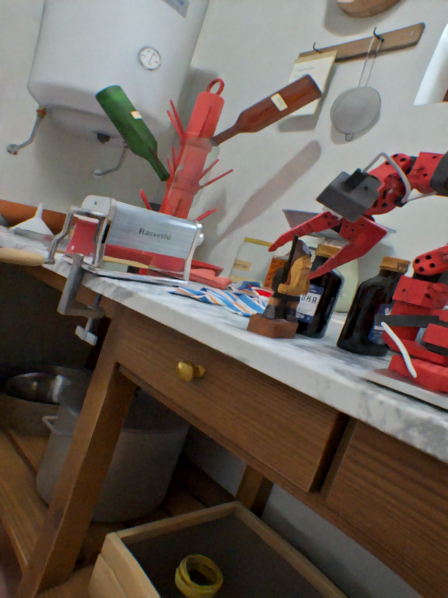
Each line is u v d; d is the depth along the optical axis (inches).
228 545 37.46
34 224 50.69
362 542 17.65
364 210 15.67
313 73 51.96
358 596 40.47
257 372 21.87
